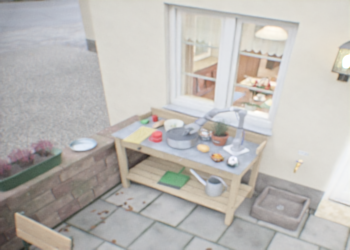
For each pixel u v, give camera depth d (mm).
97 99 5164
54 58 6839
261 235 2863
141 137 2767
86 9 6882
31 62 6479
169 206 3089
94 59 7025
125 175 3139
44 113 4575
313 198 3151
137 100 3315
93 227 2768
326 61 2291
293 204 3162
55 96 5123
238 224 2958
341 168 3058
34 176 2344
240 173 2439
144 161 3401
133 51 2945
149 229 2809
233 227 2919
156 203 3111
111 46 3015
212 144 2784
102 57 3147
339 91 2387
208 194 2986
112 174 3150
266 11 2249
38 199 2454
